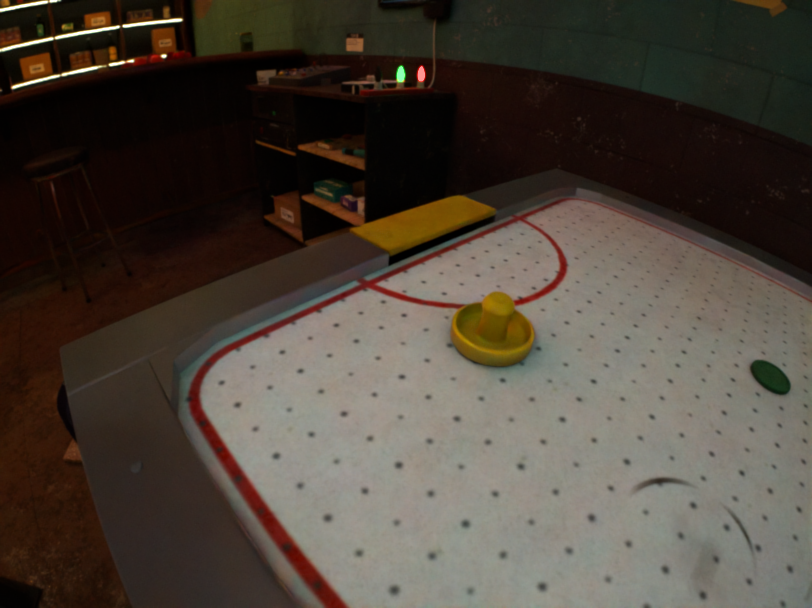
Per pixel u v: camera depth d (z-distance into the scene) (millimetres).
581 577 239
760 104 847
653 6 943
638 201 859
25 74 2450
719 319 508
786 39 708
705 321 503
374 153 1533
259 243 2319
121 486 256
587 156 1356
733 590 212
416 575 245
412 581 241
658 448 329
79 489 980
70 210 1954
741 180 983
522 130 1508
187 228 2494
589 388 395
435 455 328
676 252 690
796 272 625
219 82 2246
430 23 1577
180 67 1841
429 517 282
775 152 869
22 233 1787
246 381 387
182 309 443
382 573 245
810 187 824
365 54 1939
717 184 1047
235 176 2664
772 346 458
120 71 1626
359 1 1798
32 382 1302
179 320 426
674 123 1073
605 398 383
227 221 2583
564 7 1151
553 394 388
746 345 459
